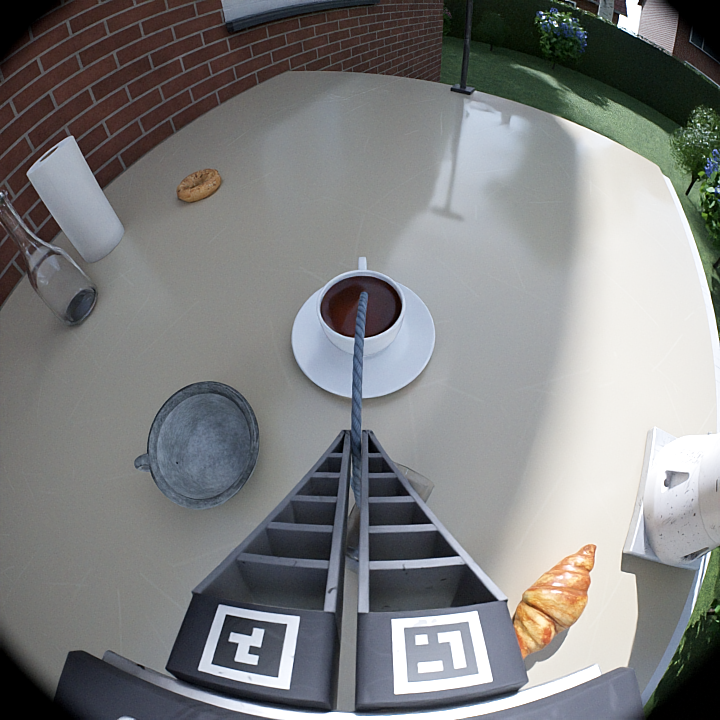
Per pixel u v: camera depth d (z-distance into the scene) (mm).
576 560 223
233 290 417
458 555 74
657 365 333
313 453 314
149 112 733
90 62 443
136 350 381
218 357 370
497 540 263
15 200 476
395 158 556
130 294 431
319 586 74
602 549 242
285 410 336
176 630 222
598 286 398
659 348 345
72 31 314
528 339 362
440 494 289
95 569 245
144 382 358
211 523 281
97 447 318
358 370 139
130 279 447
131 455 314
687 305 378
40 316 433
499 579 244
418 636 51
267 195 516
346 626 233
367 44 1463
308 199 502
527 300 389
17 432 324
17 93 301
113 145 689
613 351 348
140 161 674
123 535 269
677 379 321
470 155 562
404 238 446
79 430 328
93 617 213
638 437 293
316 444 318
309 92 790
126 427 331
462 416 324
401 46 1768
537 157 569
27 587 209
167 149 683
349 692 196
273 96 799
